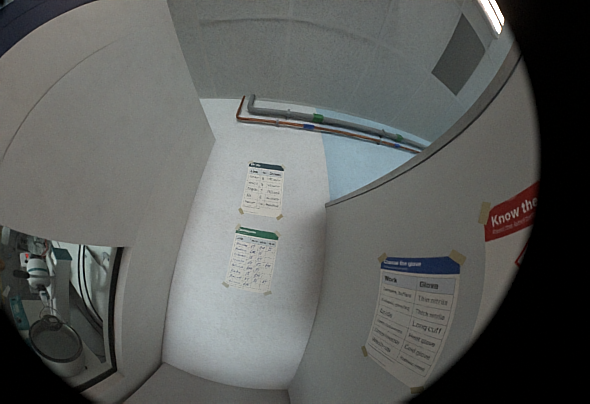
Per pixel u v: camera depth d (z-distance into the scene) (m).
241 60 0.782
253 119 0.880
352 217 0.364
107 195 0.200
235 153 0.786
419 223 0.122
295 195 0.633
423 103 0.532
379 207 0.255
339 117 0.937
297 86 0.880
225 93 1.059
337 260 0.363
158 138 0.362
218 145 0.825
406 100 0.611
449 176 0.075
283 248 0.503
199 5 0.459
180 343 0.216
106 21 0.093
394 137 0.750
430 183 0.117
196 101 0.543
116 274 0.194
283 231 0.545
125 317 0.128
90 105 0.140
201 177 0.710
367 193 0.318
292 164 0.729
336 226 0.448
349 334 0.117
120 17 0.115
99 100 0.157
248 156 0.770
